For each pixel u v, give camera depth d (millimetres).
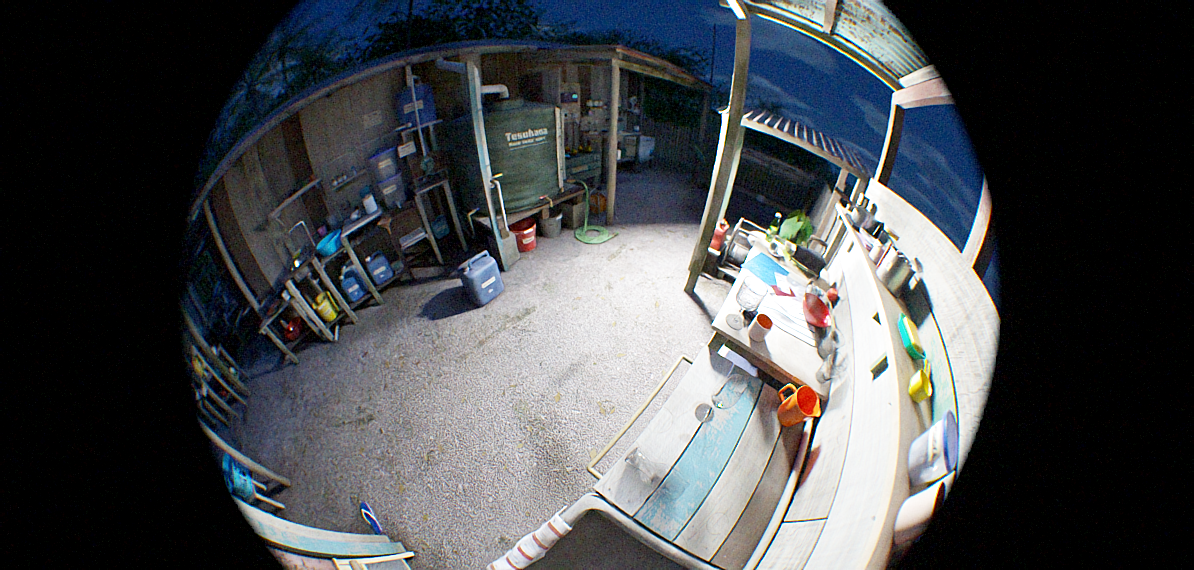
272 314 982
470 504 920
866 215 546
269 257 974
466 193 2160
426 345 1705
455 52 1343
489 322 1903
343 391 1264
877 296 327
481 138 1475
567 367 1632
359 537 388
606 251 2599
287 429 758
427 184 1998
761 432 595
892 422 131
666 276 2313
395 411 1262
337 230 1496
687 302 2065
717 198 1494
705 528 405
